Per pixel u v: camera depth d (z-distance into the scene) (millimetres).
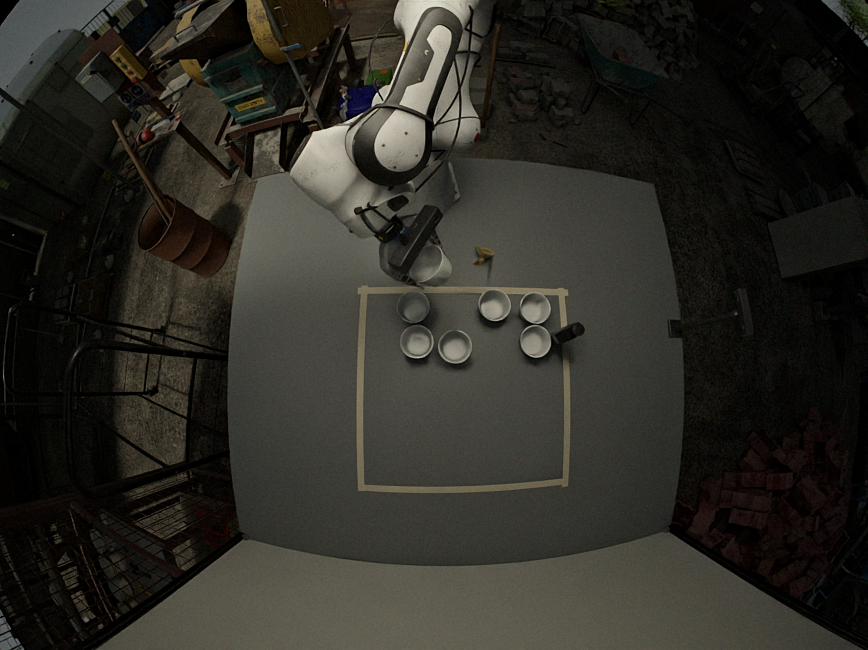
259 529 737
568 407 784
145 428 1573
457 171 869
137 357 1639
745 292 500
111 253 1761
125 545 526
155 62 1963
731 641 199
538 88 1895
